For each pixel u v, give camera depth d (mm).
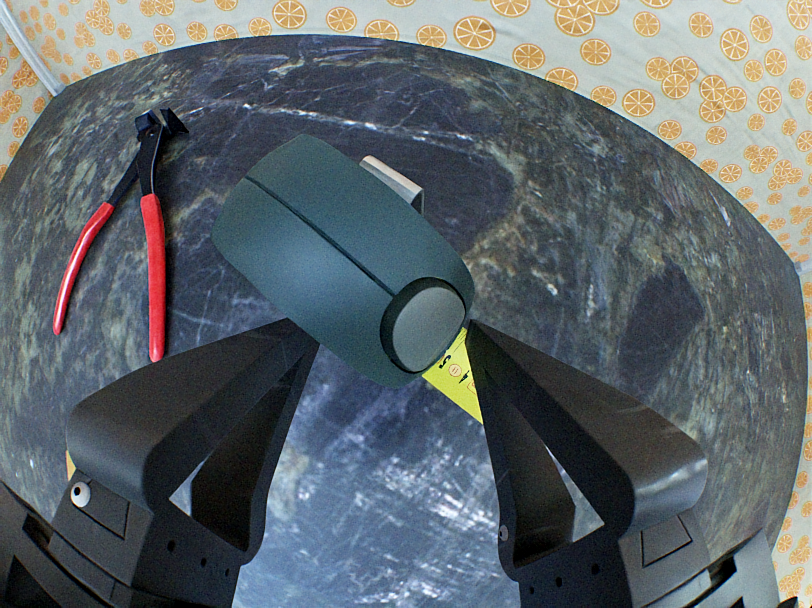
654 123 238
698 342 189
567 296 189
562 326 183
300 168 63
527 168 213
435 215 196
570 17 170
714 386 180
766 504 140
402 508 150
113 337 159
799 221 184
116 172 192
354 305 61
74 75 226
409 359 69
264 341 66
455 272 71
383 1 204
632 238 207
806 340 218
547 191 209
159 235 166
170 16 193
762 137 146
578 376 58
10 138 172
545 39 205
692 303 198
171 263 176
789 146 118
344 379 167
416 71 235
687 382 179
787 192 170
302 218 60
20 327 146
